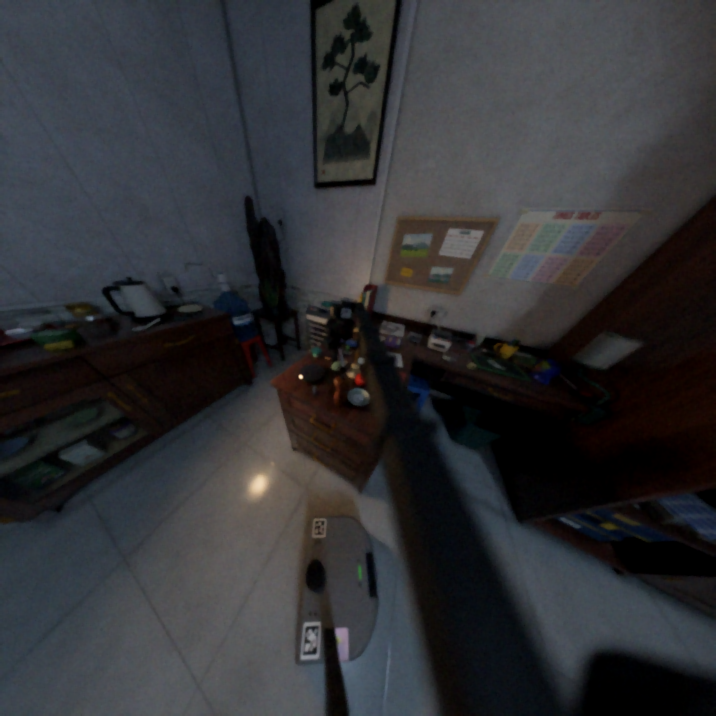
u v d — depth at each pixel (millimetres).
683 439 527
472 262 1054
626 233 766
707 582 612
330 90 946
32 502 706
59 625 567
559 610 687
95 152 776
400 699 520
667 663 72
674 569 663
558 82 666
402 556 106
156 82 858
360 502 928
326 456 909
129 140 843
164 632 574
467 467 1146
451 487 110
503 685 59
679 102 591
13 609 583
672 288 664
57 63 654
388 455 141
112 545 722
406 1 716
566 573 775
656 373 627
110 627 573
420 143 906
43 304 780
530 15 627
